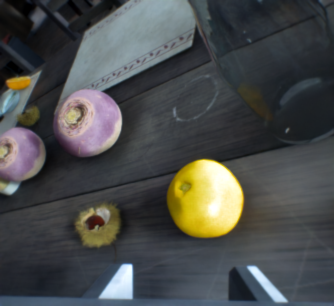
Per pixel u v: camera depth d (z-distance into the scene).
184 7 0.609
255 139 0.368
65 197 0.588
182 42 0.557
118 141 0.556
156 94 0.545
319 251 0.271
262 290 0.083
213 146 0.405
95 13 1.442
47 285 0.499
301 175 0.312
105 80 0.690
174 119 0.482
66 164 0.642
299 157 0.322
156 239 0.396
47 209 0.609
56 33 4.179
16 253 0.609
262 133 0.365
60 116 0.518
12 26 4.602
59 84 0.886
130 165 0.501
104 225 0.426
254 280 0.092
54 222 0.571
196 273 0.338
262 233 0.311
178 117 0.478
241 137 0.383
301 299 0.264
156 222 0.410
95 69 0.754
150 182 0.452
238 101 0.413
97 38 0.839
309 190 0.301
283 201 0.312
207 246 0.345
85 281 0.446
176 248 0.370
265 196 0.327
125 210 0.460
